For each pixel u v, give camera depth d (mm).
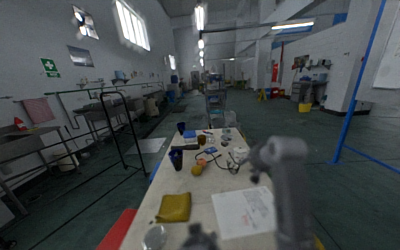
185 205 628
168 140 3165
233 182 763
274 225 531
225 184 754
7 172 1618
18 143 1528
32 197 1797
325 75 4374
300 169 324
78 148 2691
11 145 1453
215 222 563
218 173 844
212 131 1499
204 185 761
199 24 3336
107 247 777
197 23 3212
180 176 850
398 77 1214
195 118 4692
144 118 4757
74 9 3025
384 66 1302
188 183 787
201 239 303
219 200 660
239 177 796
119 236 827
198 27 3432
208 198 677
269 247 467
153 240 506
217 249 294
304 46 5349
